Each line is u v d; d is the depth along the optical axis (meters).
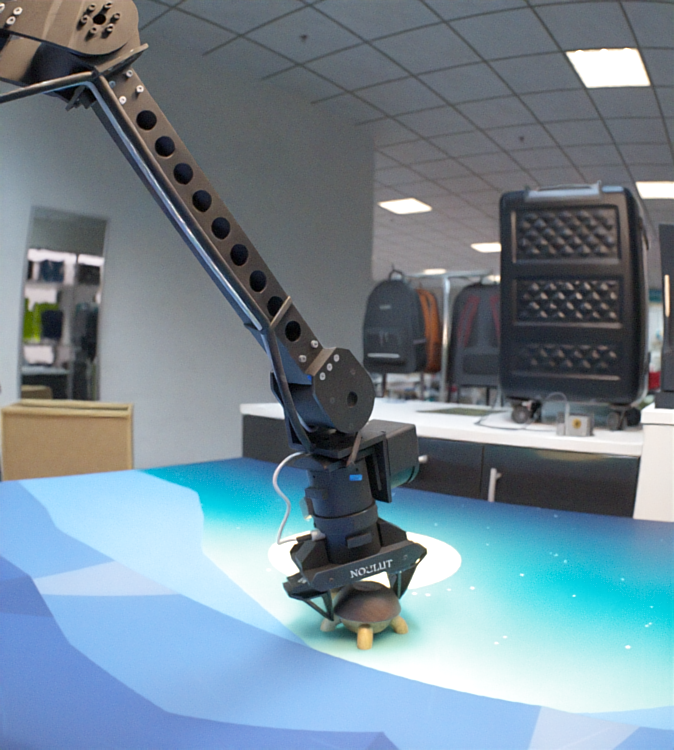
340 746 0.341
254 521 0.966
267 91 3.941
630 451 1.122
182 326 3.508
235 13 2.850
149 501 1.037
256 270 0.466
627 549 0.777
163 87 3.181
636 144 4.328
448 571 0.742
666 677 0.374
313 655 0.496
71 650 0.430
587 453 1.190
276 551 0.813
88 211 2.884
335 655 0.498
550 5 2.465
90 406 2.458
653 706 0.331
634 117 3.764
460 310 2.581
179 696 0.392
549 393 1.427
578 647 0.481
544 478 1.253
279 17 2.933
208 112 3.514
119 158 3.005
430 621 0.580
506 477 1.314
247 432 1.853
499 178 6.052
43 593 0.543
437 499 1.174
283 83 3.954
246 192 3.869
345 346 4.861
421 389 2.614
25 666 0.372
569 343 1.393
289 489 1.231
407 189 6.820
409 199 7.265
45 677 0.365
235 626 0.549
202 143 3.508
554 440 1.240
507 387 1.500
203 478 1.287
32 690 0.336
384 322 2.534
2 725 0.264
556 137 4.591
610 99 3.563
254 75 3.793
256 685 0.429
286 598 0.638
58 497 0.976
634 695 0.360
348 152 4.783
